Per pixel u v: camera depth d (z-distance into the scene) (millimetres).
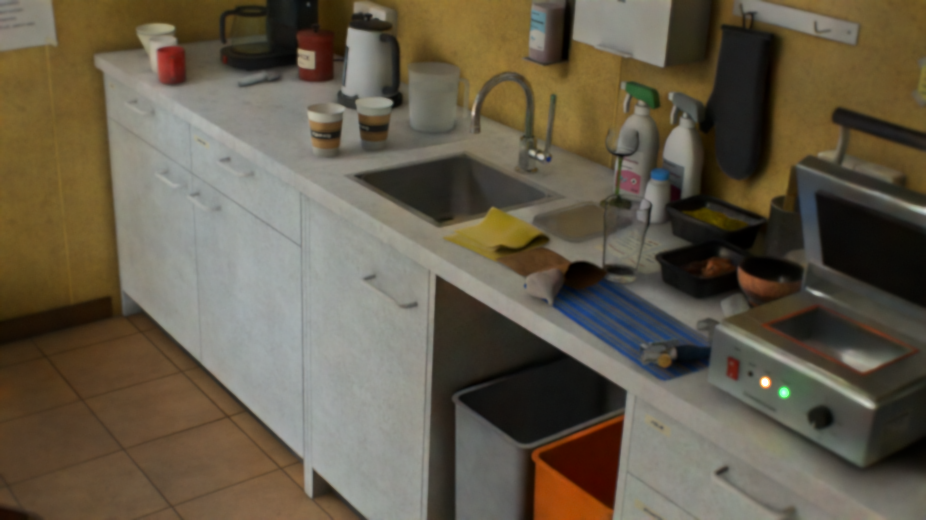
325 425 2893
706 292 2140
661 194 2467
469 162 2838
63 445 3231
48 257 3742
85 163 3708
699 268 2212
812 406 1678
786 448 1696
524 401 2598
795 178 2267
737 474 1785
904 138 1659
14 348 3723
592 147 2842
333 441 2876
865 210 1687
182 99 3189
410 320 2464
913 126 2132
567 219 2479
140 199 3603
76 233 3771
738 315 1811
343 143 2897
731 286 2178
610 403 2754
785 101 2351
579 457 2360
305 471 3046
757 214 2378
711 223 2350
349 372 2733
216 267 3237
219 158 3071
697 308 2114
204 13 3775
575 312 2075
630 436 1970
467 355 2488
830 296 1879
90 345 3762
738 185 2495
